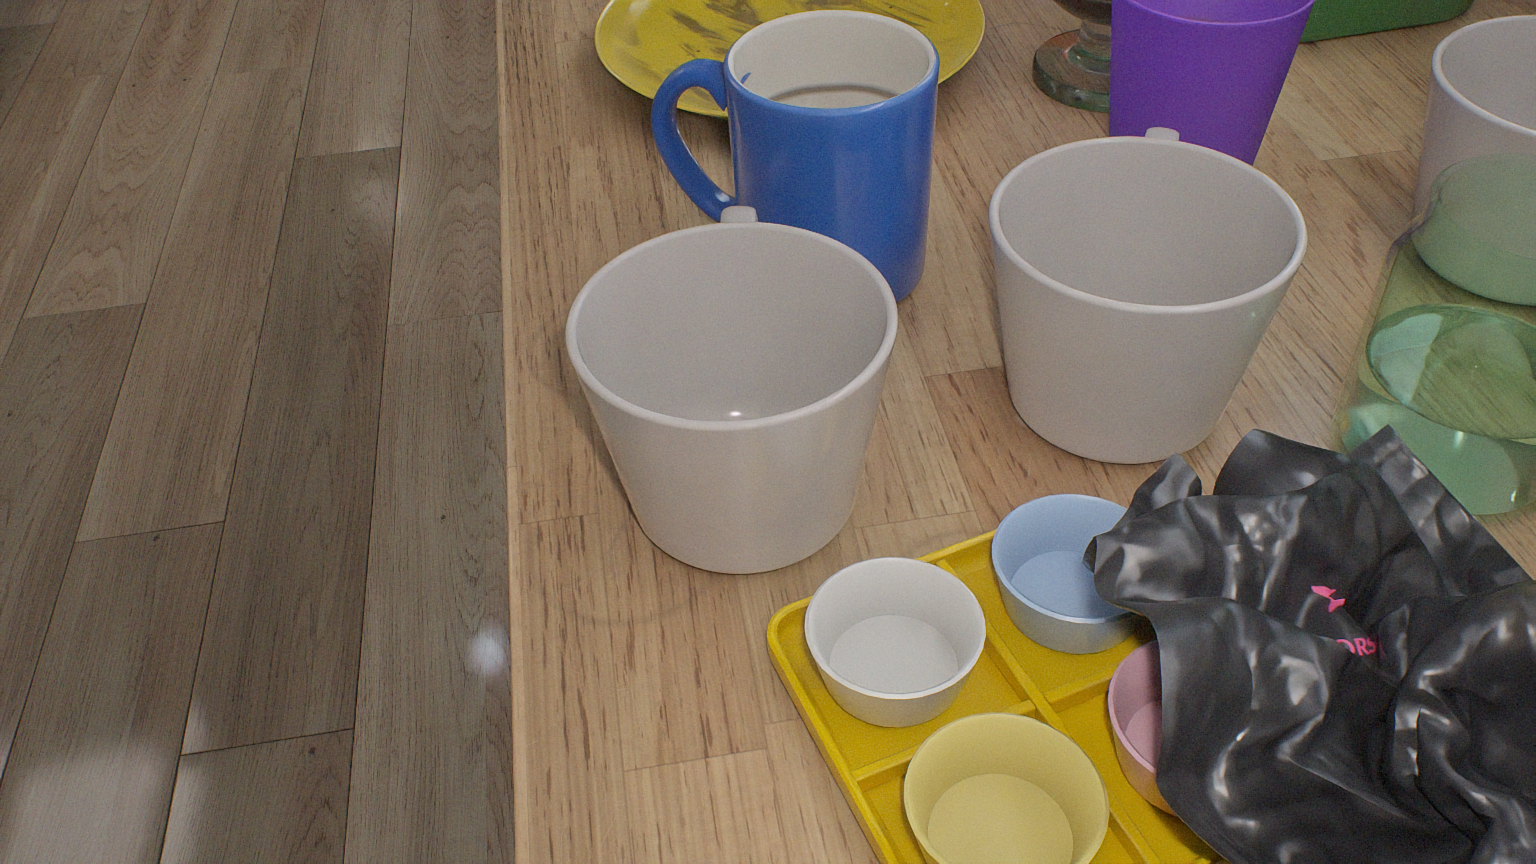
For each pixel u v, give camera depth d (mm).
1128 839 349
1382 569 385
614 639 416
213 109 2552
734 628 418
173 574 1674
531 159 629
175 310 2083
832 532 433
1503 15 694
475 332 2011
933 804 360
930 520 448
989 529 444
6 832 1413
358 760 1461
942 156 616
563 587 433
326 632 1596
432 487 1770
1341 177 589
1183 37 495
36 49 2771
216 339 2024
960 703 390
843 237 497
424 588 1640
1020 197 463
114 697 1538
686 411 471
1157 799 355
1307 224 564
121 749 1485
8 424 1899
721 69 508
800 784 376
